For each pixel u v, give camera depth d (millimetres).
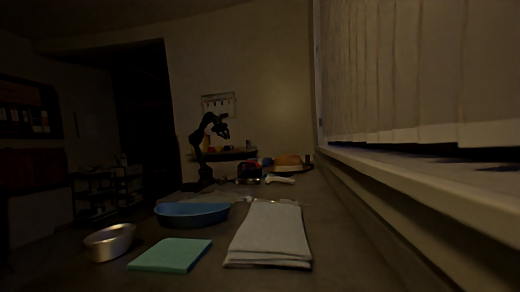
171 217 509
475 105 264
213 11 2444
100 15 2500
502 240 165
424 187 240
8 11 2519
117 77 4394
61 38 2956
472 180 234
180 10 2413
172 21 2574
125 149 5893
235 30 2393
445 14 331
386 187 410
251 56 2363
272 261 327
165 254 382
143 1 2278
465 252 241
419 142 350
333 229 448
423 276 237
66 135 3273
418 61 347
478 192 192
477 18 262
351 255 352
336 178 706
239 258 335
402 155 503
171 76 2621
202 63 2512
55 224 3103
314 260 342
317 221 493
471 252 234
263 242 366
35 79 3030
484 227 176
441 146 462
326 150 996
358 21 654
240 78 2407
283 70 2284
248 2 2342
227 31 2416
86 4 2342
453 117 330
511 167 295
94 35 2841
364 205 422
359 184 587
